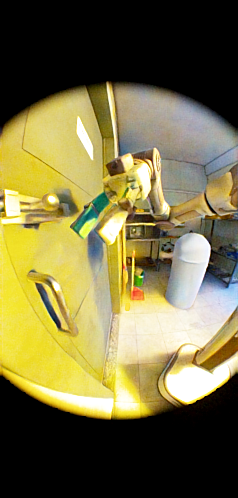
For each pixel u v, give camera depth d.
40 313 0.154
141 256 2.806
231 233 1.541
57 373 0.053
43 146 0.132
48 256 0.196
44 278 0.136
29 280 0.139
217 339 0.307
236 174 0.118
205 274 1.879
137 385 0.426
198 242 0.909
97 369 0.410
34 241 0.157
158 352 0.670
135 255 2.810
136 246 2.727
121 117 0.886
